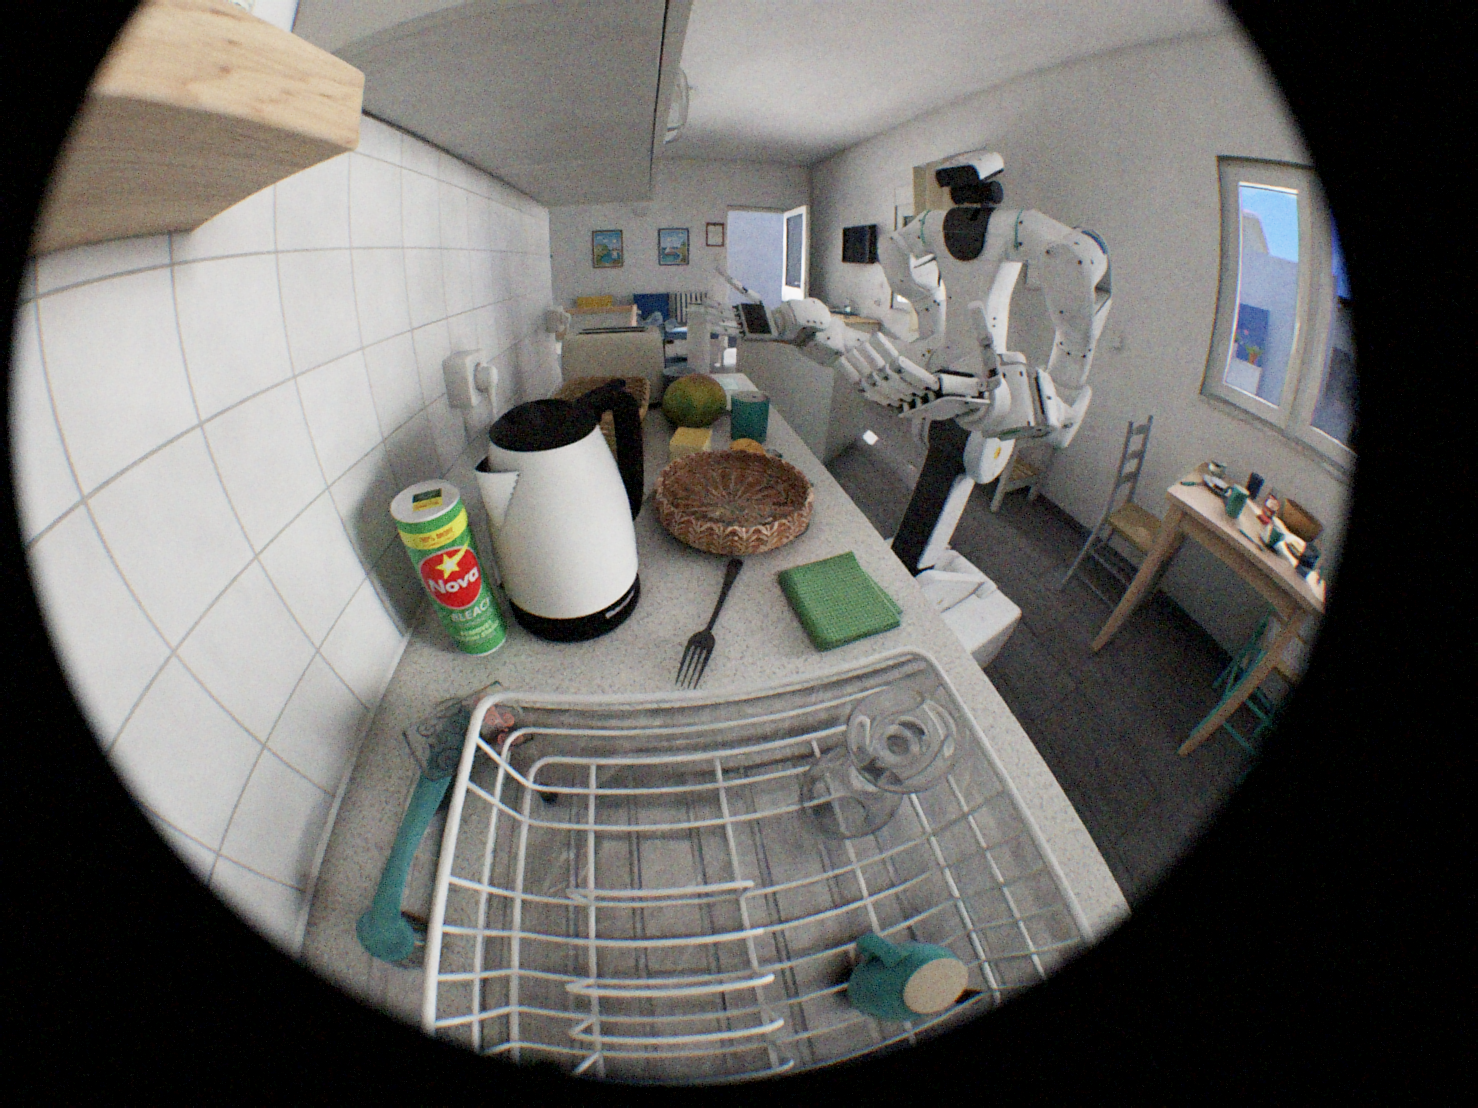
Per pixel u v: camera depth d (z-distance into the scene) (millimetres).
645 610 402
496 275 686
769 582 440
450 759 175
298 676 159
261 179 94
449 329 504
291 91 63
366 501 302
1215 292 604
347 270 274
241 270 148
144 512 69
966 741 206
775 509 571
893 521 1901
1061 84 1117
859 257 3941
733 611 400
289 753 114
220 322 136
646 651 349
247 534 151
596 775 224
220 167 64
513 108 341
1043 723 677
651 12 194
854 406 2669
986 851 85
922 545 810
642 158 615
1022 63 1240
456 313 525
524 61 244
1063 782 450
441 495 299
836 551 484
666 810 198
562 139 476
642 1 180
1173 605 746
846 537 510
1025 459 1996
